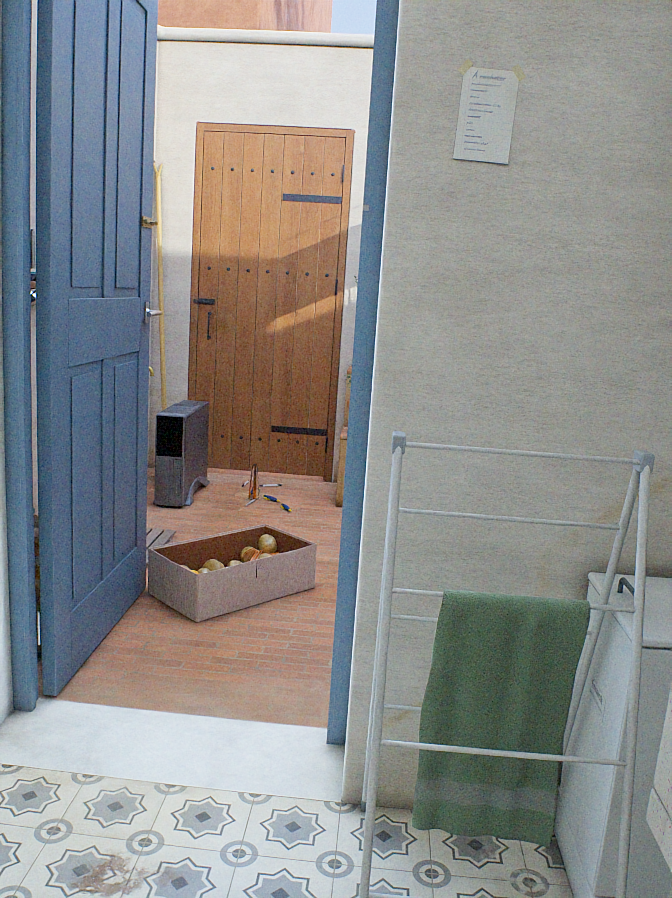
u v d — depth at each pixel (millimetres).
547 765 1255
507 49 1416
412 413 1564
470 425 1560
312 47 4221
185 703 2128
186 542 2938
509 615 1205
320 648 2514
